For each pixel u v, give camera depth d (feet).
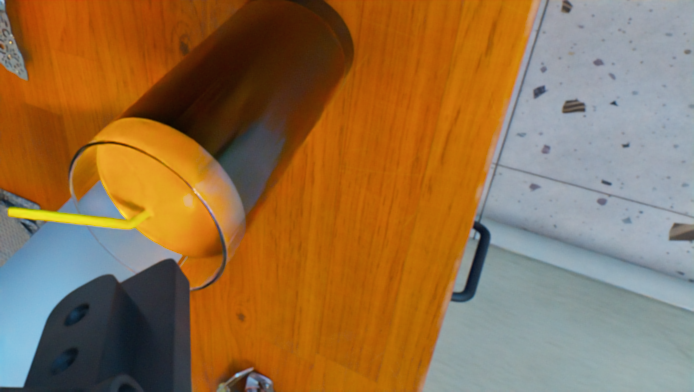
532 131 3.756
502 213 4.147
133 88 1.354
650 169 3.470
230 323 1.586
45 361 0.328
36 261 1.043
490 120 0.913
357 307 1.278
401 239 1.122
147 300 0.367
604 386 3.233
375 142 1.051
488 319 3.631
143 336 0.335
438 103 0.948
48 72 1.513
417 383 1.285
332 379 1.449
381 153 1.055
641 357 3.334
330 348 1.397
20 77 1.469
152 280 0.385
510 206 4.088
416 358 1.250
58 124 1.601
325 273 1.285
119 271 1.050
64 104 1.540
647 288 3.642
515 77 0.865
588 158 3.640
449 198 1.020
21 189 1.902
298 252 1.302
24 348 0.925
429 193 1.038
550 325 3.551
